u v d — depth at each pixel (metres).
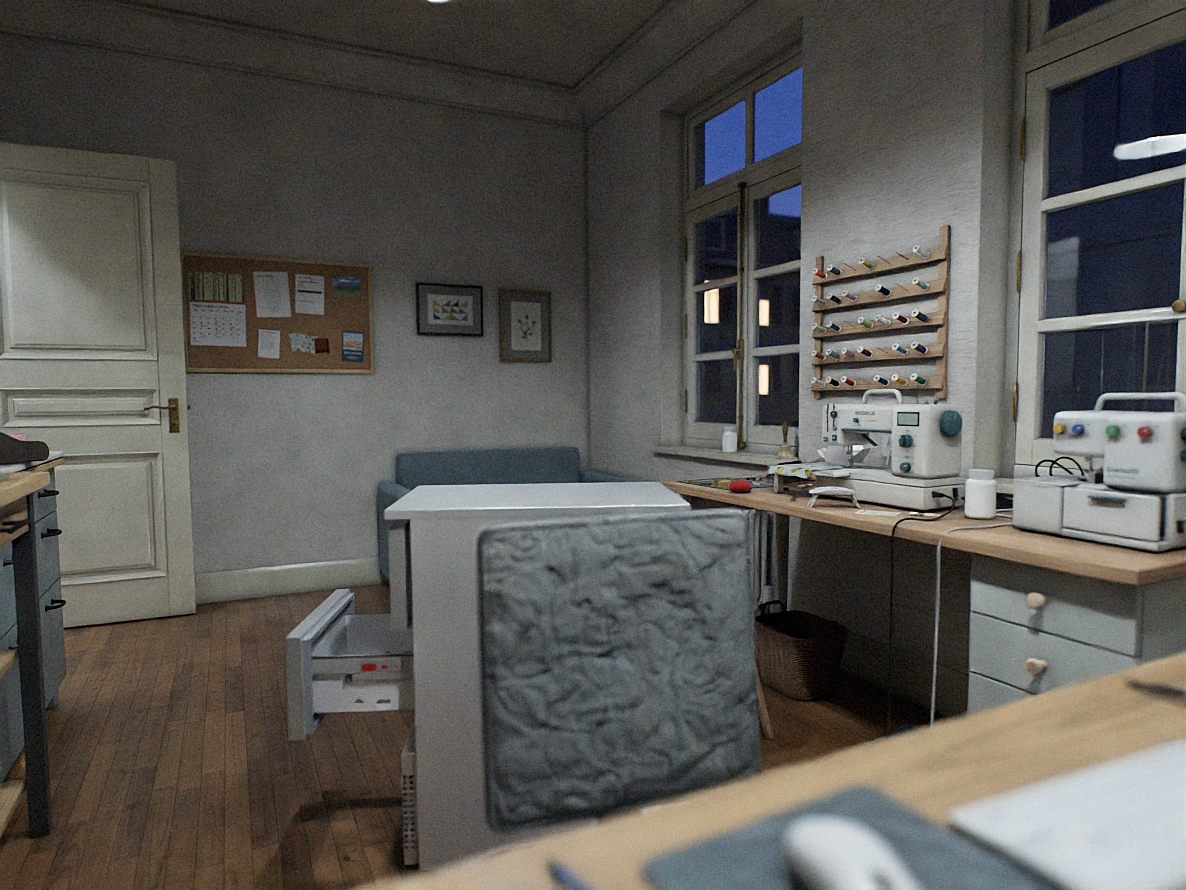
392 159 4.233
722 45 3.450
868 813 0.582
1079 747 0.696
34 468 2.217
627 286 4.344
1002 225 2.362
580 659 1.054
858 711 2.516
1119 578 1.336
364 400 4.239
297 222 4.032
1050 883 0.496
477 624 1.615
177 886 1.639
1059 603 1.474
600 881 0.509
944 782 0.635
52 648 2.478
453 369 4.457
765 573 3.239
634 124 4.202
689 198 4.001
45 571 2.428
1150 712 0.771
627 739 1.070
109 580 3.556
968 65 2.330
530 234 4.624
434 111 4.322
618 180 4.395
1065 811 0.568
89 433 3.493
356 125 4.137
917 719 2.450
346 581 4.234
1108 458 1.532
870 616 2.773
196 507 3.894
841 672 2.871
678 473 3.924
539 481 4.581
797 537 3.115
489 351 4.549
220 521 3.948
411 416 4.362
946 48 2.397
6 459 2.030
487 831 1.647
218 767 2.169
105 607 3.559
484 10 3.611
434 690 1.618
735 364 3.582
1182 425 1.435
